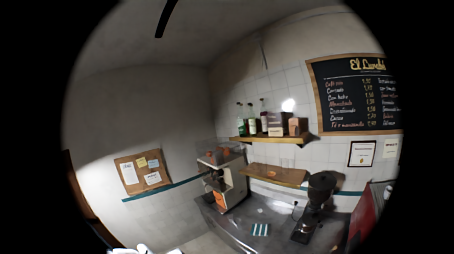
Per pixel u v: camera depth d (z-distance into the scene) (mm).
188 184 1250
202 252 864
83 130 319
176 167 1170
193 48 923
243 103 1097
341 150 473
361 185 293
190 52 985
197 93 1384
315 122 616
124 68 665
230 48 1059
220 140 1533
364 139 314
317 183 450
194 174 1326
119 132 713
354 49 202
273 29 613
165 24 418
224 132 1428
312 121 633
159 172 1008
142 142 909
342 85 385
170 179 1100
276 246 443
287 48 620
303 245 334
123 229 430
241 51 961
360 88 276
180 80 1209
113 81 593
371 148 253
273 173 783
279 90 783
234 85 1138
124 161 727
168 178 1084
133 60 665
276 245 453
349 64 286
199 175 1368
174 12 353
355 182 349
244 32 774
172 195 1081
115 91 639
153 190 929
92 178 347
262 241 534
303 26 427
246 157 1210
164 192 1017
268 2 347
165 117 1103
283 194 844
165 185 1045
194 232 1177
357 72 256
